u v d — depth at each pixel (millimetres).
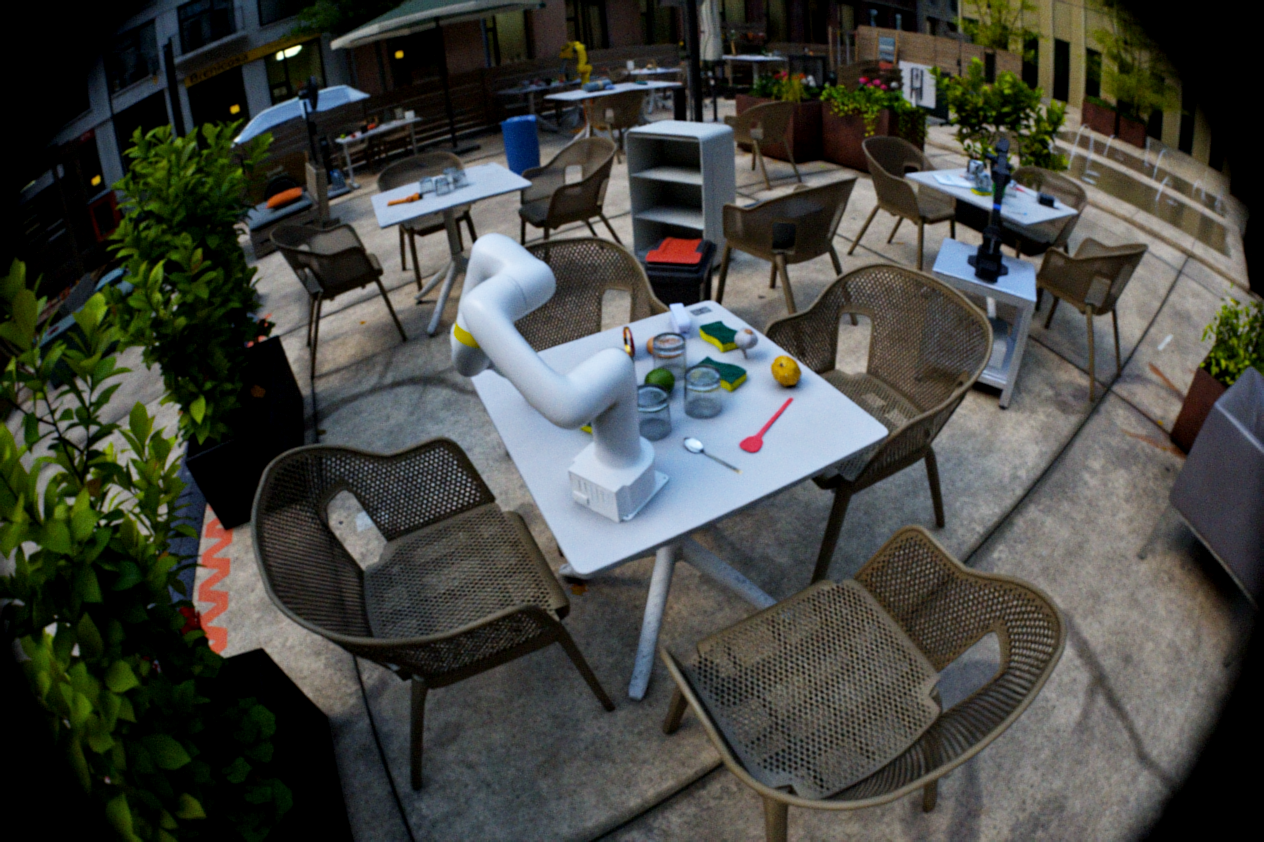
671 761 1378
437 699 1549
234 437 1967
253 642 1683
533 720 1495
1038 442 2171
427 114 8010
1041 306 3129
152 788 562
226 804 818
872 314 1790
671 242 2694
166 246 1585
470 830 1231
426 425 2580
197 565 1175
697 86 5598
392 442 2504
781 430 1214
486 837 1217
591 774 1362
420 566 1376
